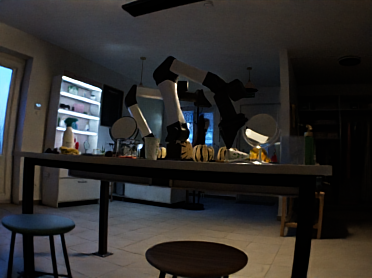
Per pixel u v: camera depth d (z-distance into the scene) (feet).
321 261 6.255
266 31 11.265
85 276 5.102
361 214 12.488
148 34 12.318
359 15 8.703
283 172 2.634
